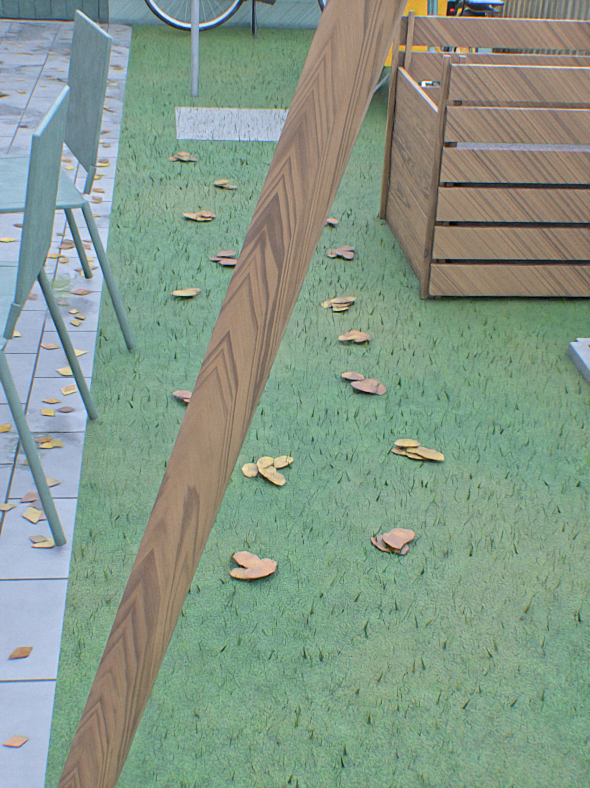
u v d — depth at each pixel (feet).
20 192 10.366
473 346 11.291
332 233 14.015
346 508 8.624
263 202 4.100
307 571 7.904
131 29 25.103
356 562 7.972
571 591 7.837
